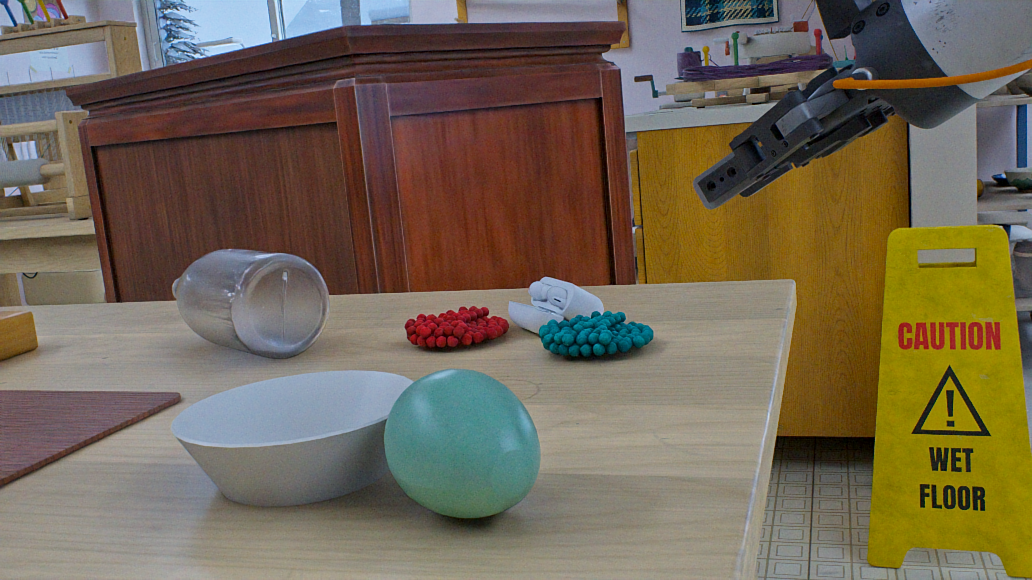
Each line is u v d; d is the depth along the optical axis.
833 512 2.115
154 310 0.980
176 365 0.731
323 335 0.788
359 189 1.047
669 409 0.522
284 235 1.194
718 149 2.244
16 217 3.016
